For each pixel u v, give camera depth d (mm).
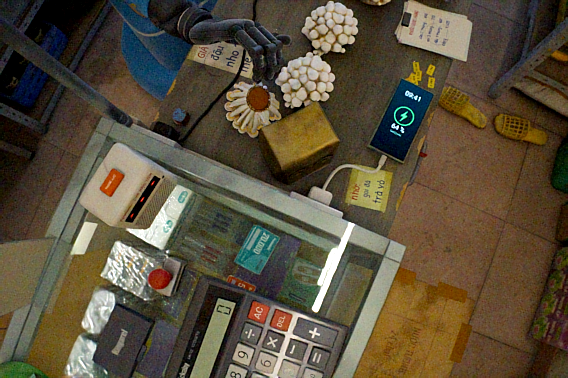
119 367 473
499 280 1366
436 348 1331
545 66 1187
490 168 1437
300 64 643
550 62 1189
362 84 711
